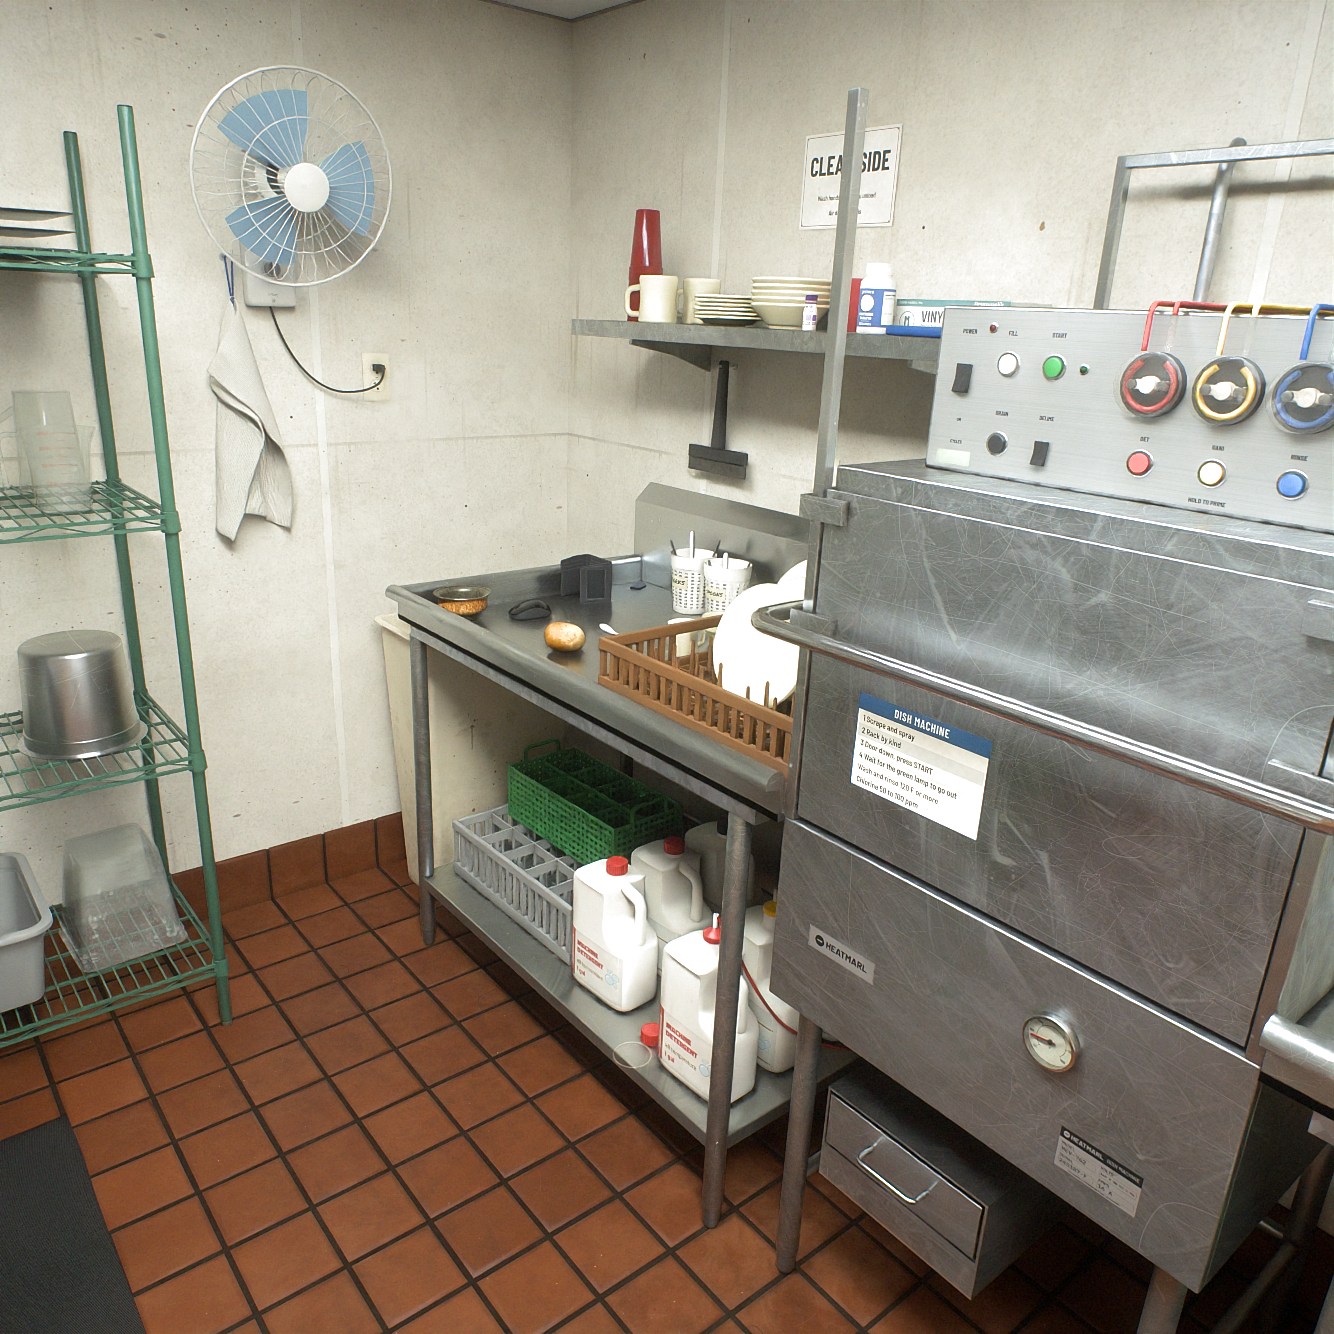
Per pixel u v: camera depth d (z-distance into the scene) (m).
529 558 3.042
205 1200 1.866
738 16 2.236
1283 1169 1.214
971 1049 1.305
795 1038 1.937
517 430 2.899
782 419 2.342
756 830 2.660
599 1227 1.845
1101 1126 1.176
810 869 1.478
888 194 2.016
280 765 2.730
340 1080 2.167
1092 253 1.732
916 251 1.995
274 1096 2.116
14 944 2.024
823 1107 2.150
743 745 1.664
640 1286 1.736
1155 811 1.066
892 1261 1.802
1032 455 1.222
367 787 2.913
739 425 2.452
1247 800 0.920
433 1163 1.968
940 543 1.214
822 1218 1.883
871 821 1.376
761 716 1.619
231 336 2.289
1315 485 1.003
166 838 2.592
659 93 2.466
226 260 2.313
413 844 2.856
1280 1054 0.966
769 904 1.929
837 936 1.458
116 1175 1.908
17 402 2.140
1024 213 1.812
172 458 2.357
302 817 2.812
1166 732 1.042
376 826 2.959
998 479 1.271
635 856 2.203
